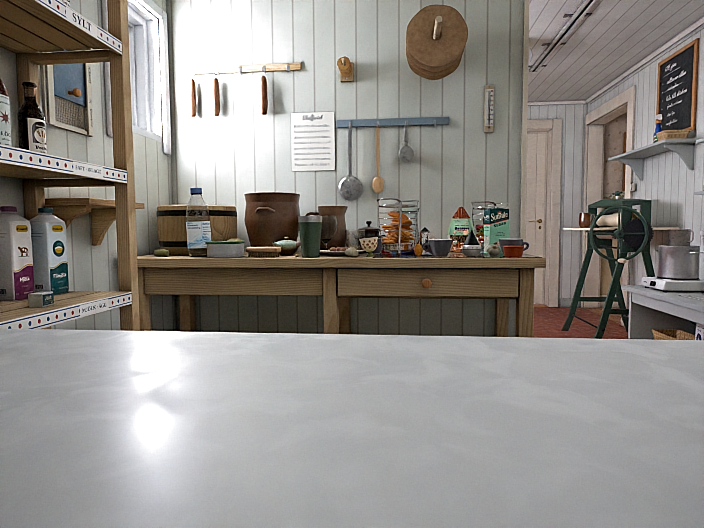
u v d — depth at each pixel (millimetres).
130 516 87
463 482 97
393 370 175
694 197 3281
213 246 1732
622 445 113
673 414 132
